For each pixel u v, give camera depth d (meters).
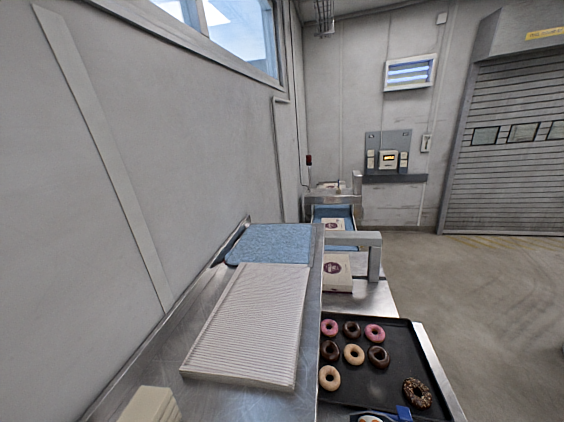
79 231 0.317
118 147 0.374
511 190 3.053
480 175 3.045
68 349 0.308
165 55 0.485
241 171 0.888
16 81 0.263
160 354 0.434
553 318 2.072
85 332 0.326
